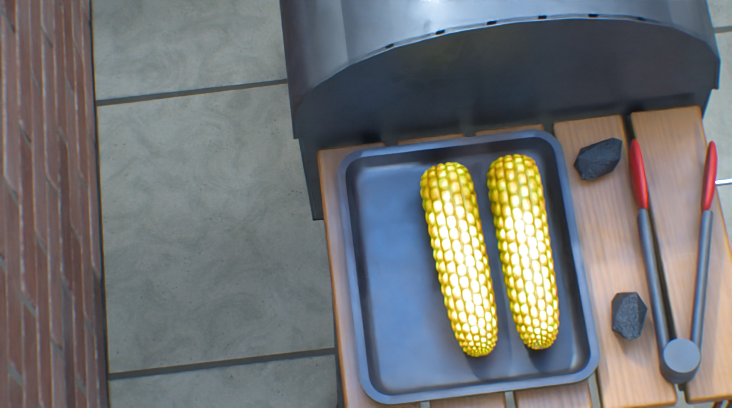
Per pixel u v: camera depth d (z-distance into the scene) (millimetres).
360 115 1526
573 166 1551
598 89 1532
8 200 1850
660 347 1445
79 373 2157
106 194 2496
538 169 1550
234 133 2532
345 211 1519
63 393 2030
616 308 1464
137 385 2363
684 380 1446
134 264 2445
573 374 1443
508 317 1488
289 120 2537
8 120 1892
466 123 1572
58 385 2006
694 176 1542
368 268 1514
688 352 1435
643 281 1499
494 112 1551
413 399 1439
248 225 2464
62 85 2287
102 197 2495
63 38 2362
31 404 1838
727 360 1463
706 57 1499
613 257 1510
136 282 2433
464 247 1468
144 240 2461
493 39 1426
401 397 1440
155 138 2534
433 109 1532
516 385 1441
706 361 1464
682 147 1555
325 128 1542
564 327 1482
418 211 1537
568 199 1515
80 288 2242
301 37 1504
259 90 2562
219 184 2495
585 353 1461
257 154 2514
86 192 2403
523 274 1457
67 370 2081
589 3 1417
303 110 1505
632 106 1579
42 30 2200
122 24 2623
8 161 1866
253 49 2594
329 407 2337
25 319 1865
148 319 2407
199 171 2506
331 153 1567
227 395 2351
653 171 1546
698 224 1521
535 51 1453
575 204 1534
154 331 2399
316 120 1525
